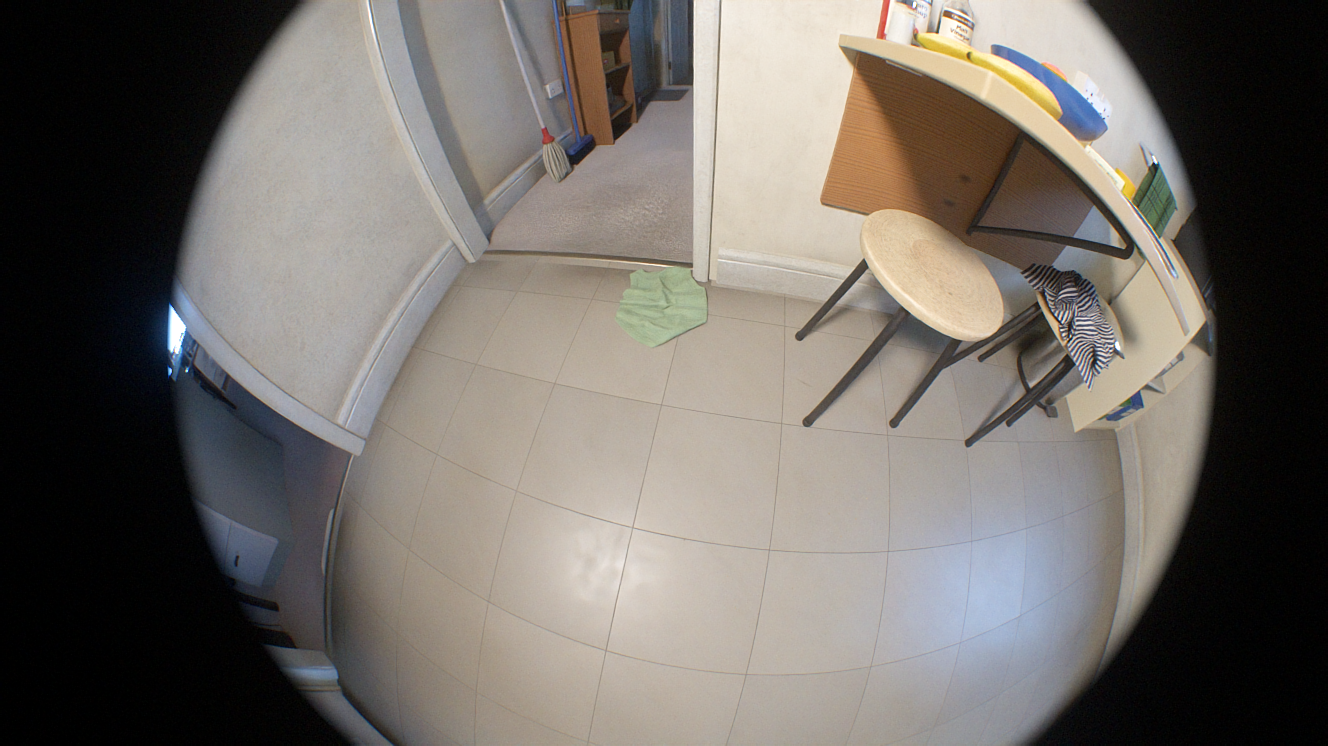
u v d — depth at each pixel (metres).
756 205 0.735
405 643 0.326
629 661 0.428
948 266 0.412
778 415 0.745
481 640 0.405
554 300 0.952
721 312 0.921
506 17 0.670
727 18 0.367
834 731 0.282
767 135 0.572
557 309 0.931
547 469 0.664
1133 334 0.324
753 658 0.433
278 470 0.436
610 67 1.370
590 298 0.954
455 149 0.850
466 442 0.686
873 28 0.309
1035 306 0.450
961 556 0.498
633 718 0.338
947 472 0.632
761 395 0.775
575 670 0.402
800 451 0.693
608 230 1.151
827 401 0.634
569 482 0.651
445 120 0.738
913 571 0.504
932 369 0.532
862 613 0.468
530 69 1.045
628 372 0.811
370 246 0.616
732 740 0.300
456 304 0.957
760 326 0.893
